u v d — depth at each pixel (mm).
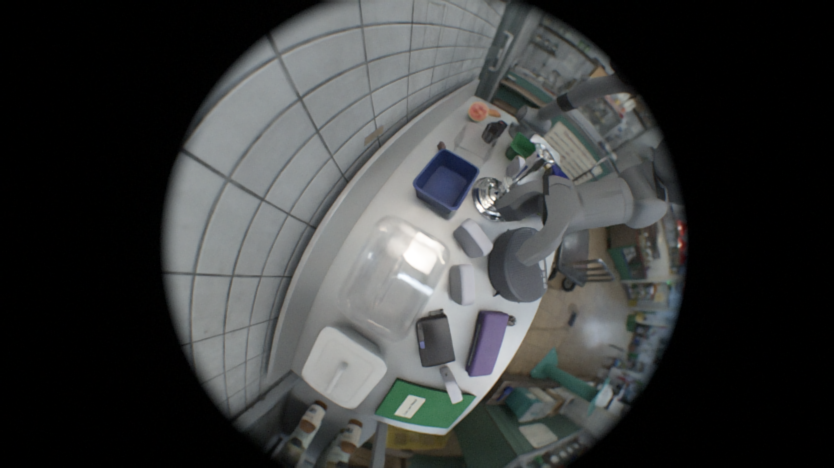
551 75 766
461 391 247
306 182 149
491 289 297
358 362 183
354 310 263
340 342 184
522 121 317
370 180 250
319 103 88
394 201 308
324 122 114
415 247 296
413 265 290
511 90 969
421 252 296
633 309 1487
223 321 59
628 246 1007
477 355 238
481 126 387
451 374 221
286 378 210
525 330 288
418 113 282
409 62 127
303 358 221
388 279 281
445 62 179
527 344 1109
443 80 240
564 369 1073
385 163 261
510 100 1105
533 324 1151
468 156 351
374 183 271
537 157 164
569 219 123
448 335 240
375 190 292
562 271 966
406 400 220
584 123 614
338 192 228
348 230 276
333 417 239
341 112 124
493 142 376
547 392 722
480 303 290
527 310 297
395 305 274
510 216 230
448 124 370
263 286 133
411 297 279
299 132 94
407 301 277
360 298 268
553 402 540
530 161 180
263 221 107
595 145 672
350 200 228
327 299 259
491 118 407
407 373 248
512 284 246
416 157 333
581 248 1044
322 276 254
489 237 316
